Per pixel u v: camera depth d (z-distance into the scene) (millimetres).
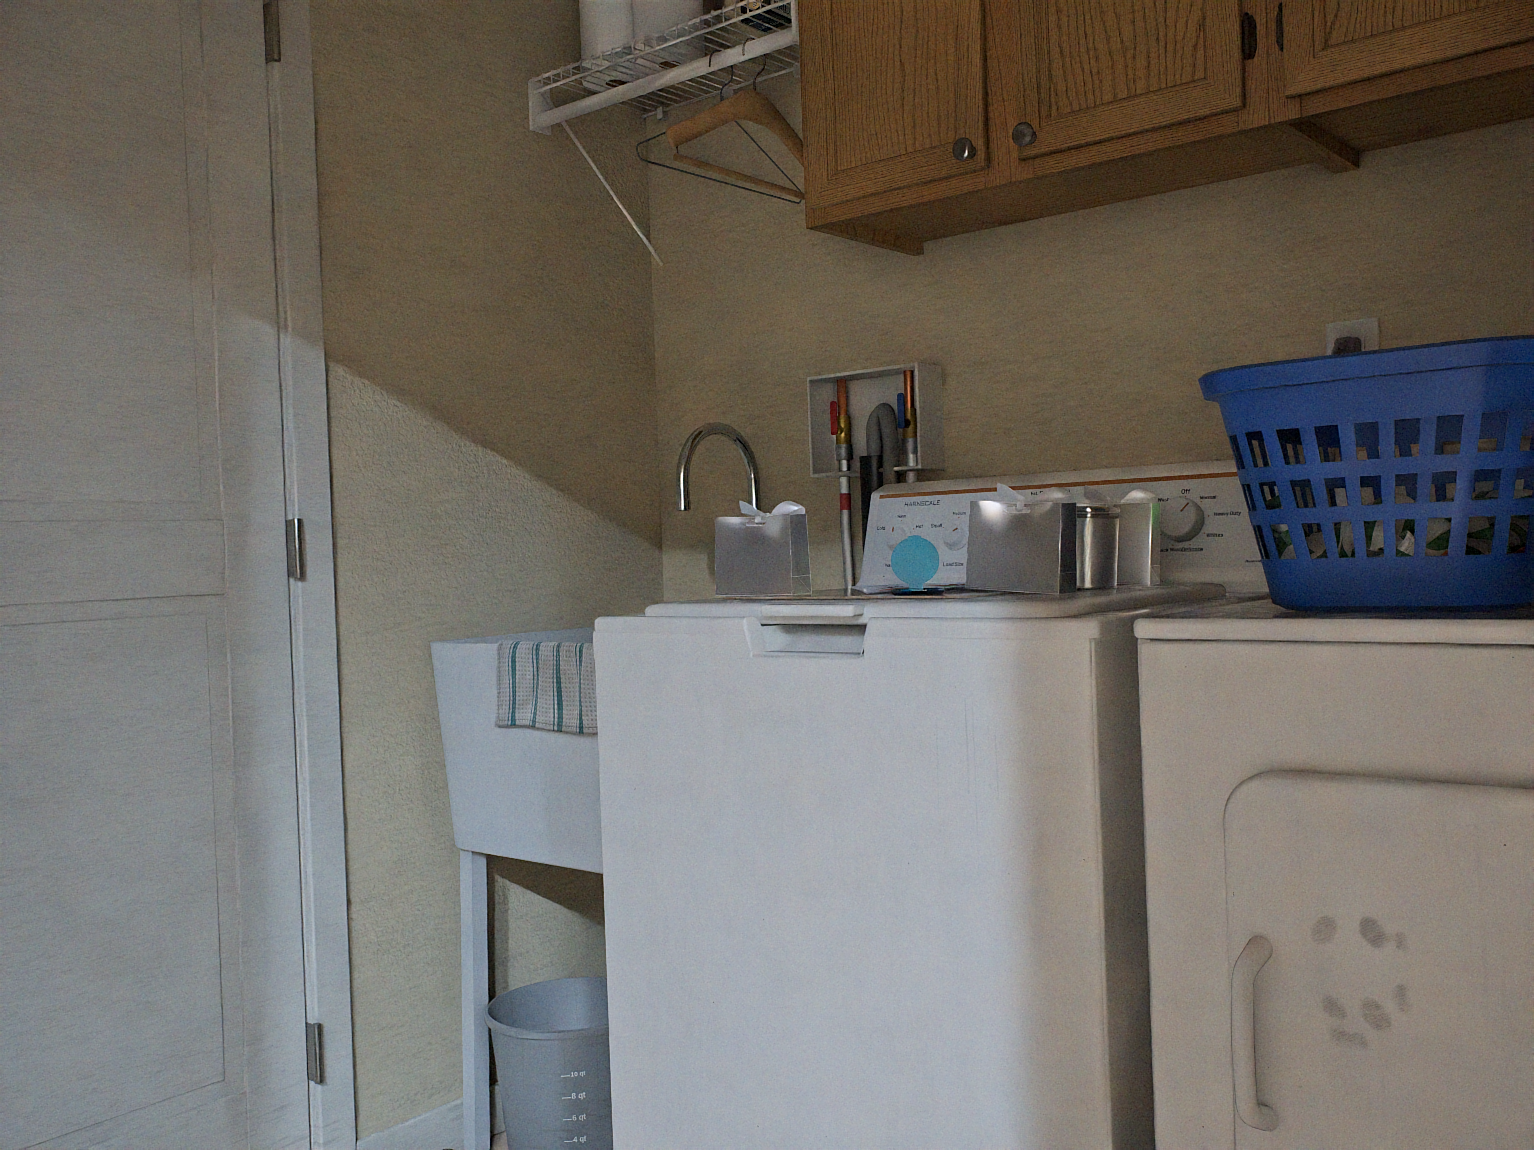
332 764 2135
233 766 2028
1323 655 1186
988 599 1437
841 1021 1505
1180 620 1262
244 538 2045
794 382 2511
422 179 2307
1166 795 1281
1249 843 1204
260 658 2062
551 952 2492
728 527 1720
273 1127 2064
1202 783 1258
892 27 1975
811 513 2497
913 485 2177
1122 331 2105
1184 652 1265
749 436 2583
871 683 1465
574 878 2539
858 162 2021
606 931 1737
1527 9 1460
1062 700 1323
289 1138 2084
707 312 2640
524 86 2484
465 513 2362
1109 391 2122
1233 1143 1255
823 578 2484
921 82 1947
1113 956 1325
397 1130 2218
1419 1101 1122
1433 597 1209
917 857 1435
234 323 2040
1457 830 1097
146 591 1930
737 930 1597
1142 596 1531
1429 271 1829
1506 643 1095
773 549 1681
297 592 2102
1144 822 1300
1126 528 1669
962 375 2286
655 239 2720
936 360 2317
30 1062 1804
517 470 2453
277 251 2097
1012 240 2219
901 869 1448
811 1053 1533
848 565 2390
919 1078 1443
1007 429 2236
